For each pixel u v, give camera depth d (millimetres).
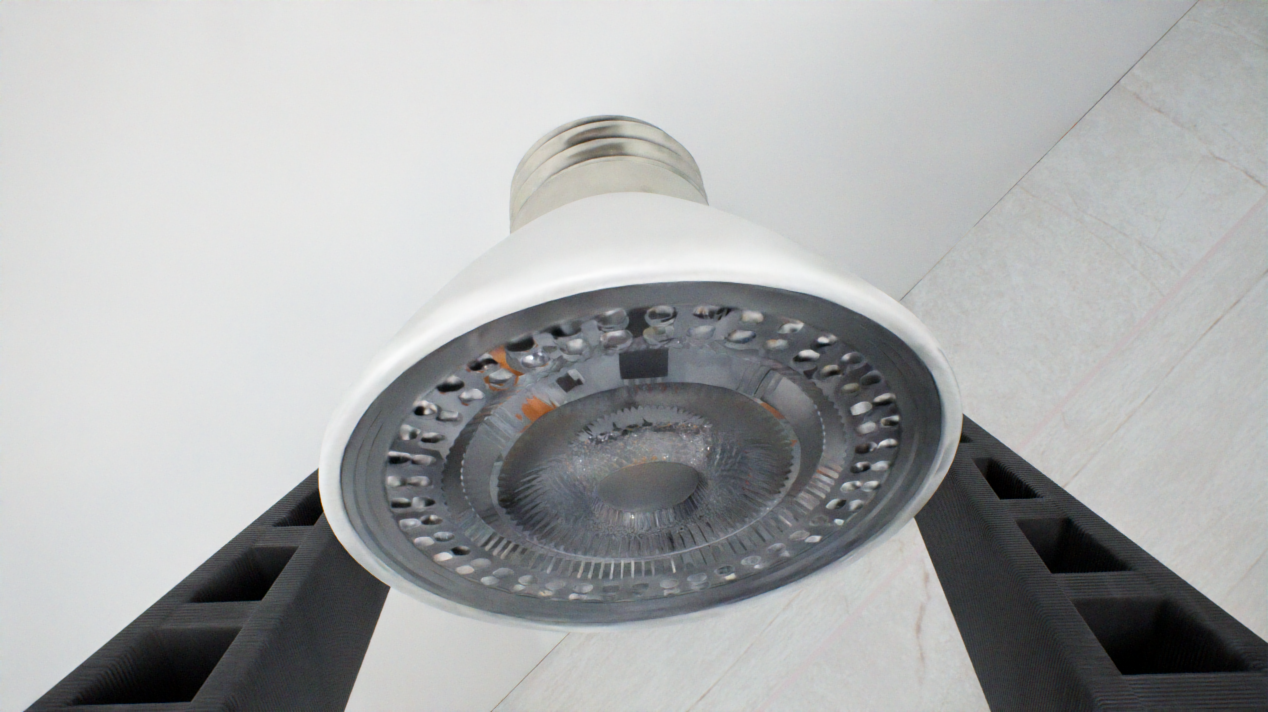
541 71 160
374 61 136
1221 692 61
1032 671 72
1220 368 317
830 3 203
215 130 127
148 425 153
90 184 120
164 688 76
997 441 97
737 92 202
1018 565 76
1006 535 80
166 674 76
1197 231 336
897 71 243
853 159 259
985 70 279
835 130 242
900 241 323
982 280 357
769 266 66
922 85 258
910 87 254
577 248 68
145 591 179
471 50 147
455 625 285
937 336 354
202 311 145
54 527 154
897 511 97
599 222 74
